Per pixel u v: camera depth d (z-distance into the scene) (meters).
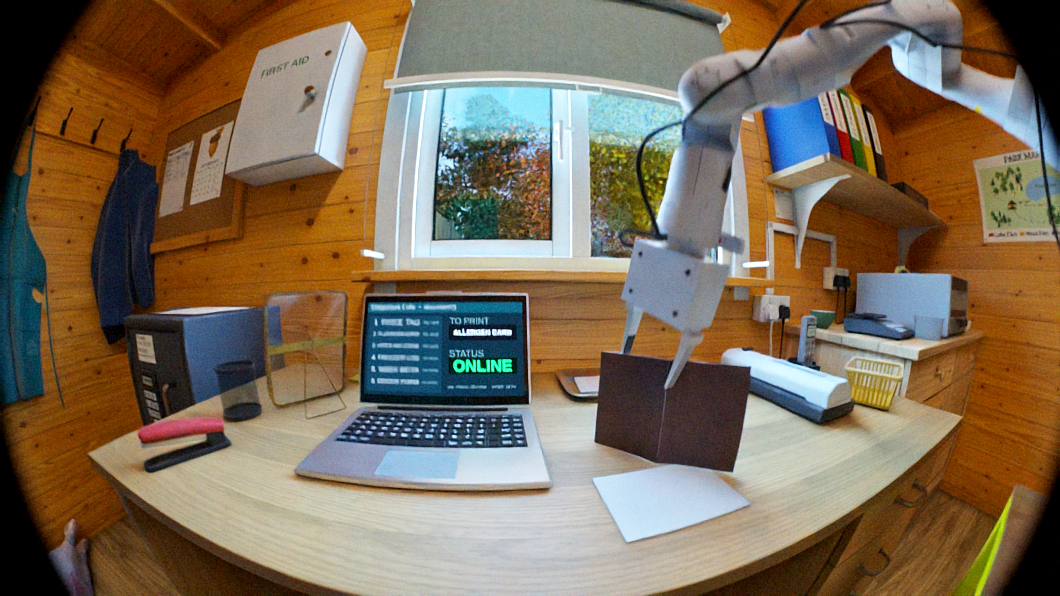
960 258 0.601
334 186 0.736
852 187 0.660
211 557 0.283
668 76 0.696
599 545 0.231
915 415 0.311
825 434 0.356
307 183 0.726
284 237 0.735
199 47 0.547
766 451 0.352
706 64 0.219
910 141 0.764
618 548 0.225
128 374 0.612
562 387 0.696
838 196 0.771
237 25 0.594
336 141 0.668
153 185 0.610
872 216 0.858
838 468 0.264
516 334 0.568
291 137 0.573
